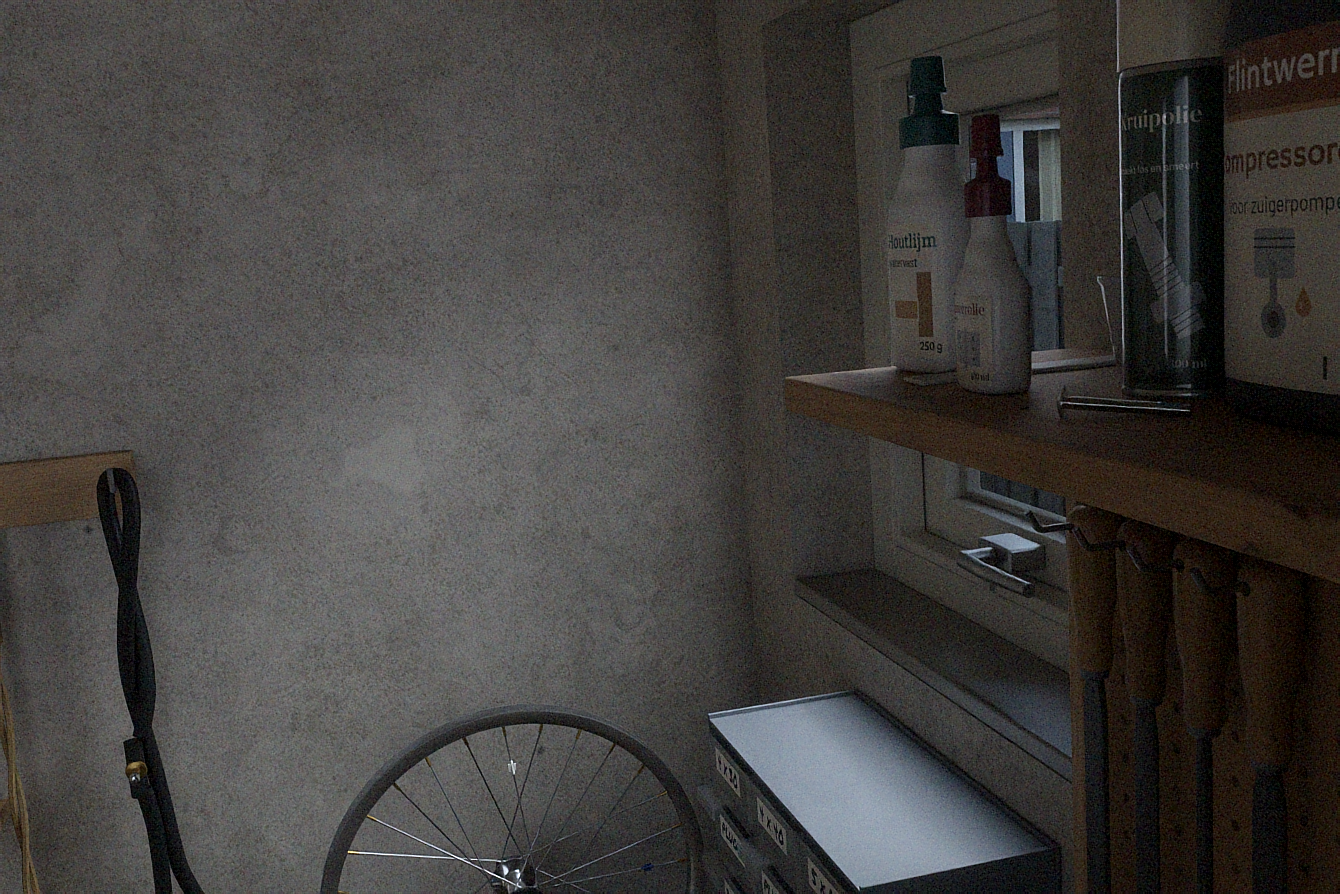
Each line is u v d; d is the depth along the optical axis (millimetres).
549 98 1444
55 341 1347
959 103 1226
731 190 1495
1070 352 793
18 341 1338
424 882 1529
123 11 1322
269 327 1400
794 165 1372
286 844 1481
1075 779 852
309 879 1493
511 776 1540
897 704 1198
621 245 1488
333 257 1407
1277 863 645
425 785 1514
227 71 1355
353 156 1399
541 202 1458
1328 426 467
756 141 1397
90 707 1405
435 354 1450
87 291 1348
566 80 1446
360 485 1448
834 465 1430
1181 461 443
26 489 1340
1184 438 485
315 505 1438
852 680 1300
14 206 1320
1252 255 496
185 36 1340
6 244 1323
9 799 1348
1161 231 570
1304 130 460
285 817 1476
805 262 1390
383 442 1448
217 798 1454
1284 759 636
